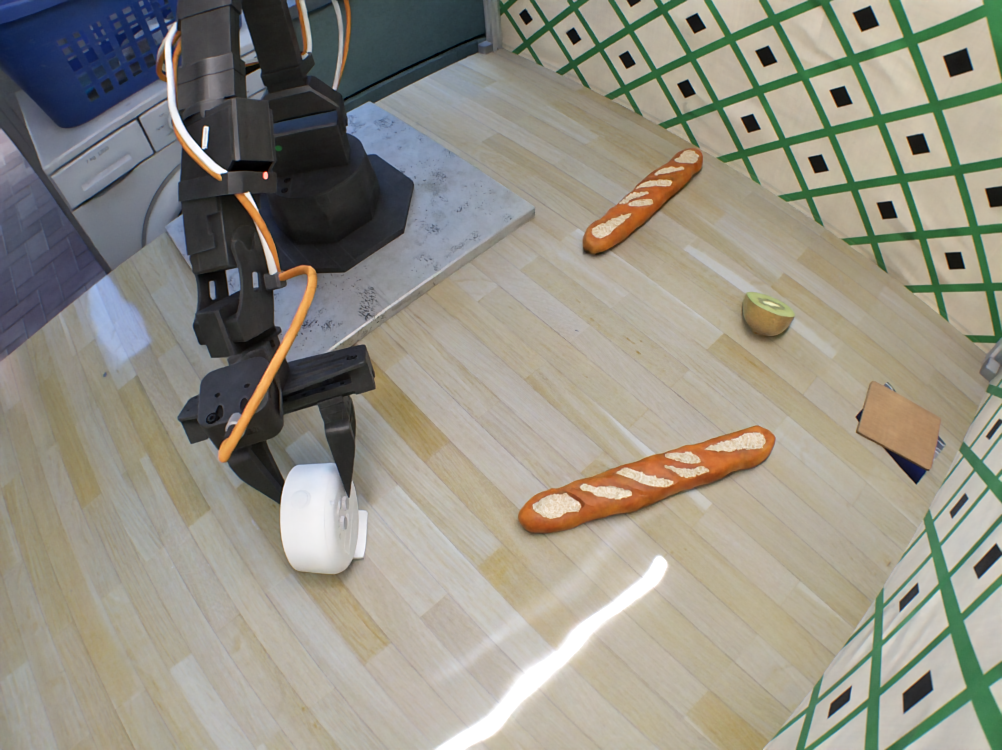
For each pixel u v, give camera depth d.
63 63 0.865
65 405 0.620
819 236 0.703
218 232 0.376
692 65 0.711
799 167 0.685
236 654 0.470
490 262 0.696
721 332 0.630
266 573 0.512
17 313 1.872
